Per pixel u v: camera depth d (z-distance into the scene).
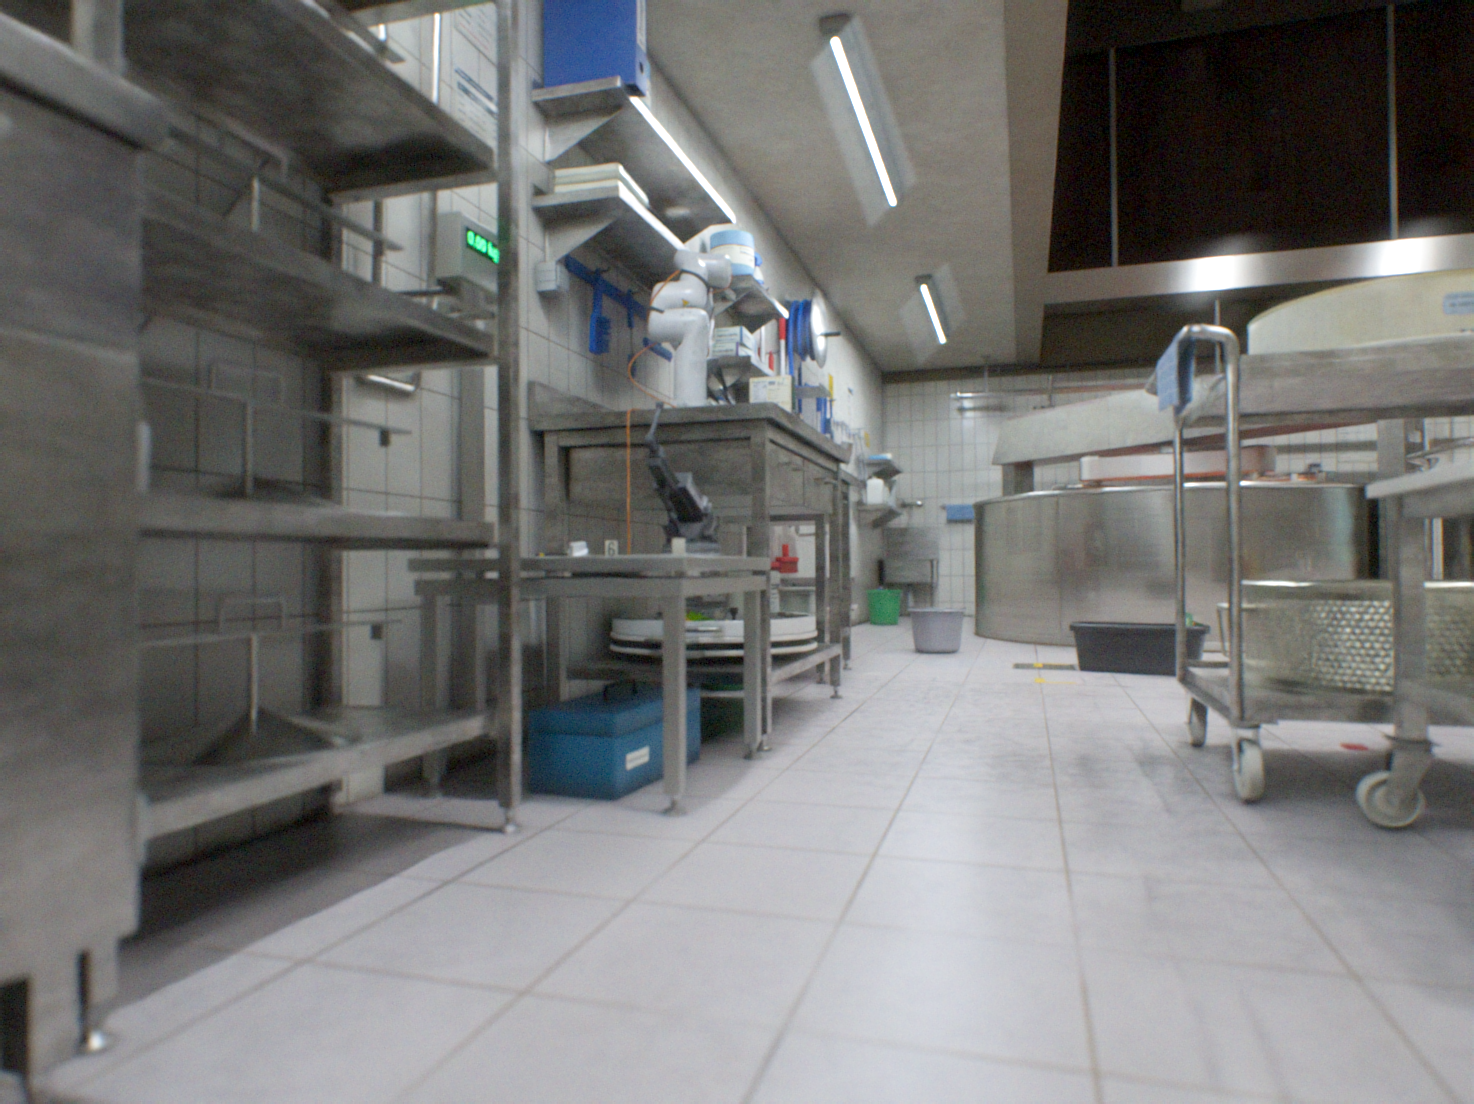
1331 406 2.319
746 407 2.399
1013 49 3.414
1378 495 1.667
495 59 2.436
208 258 1.257
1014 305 6.797
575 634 2.840
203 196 1.563
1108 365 8.500
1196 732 2.391
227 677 1.600
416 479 2.104
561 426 2.552
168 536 1.441
